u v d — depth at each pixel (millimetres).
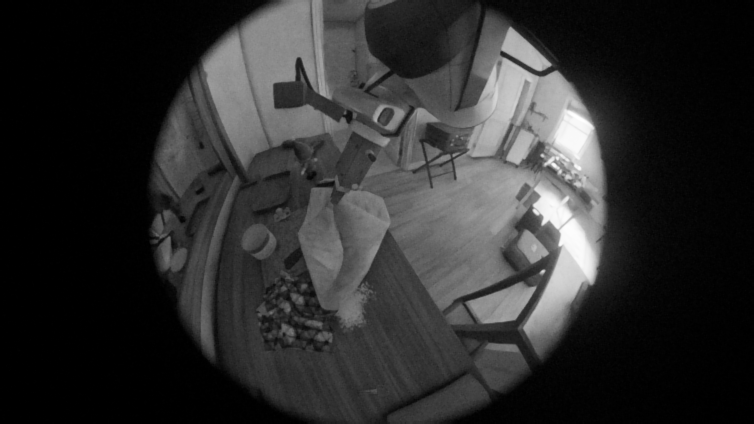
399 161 2219
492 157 2651
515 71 1247
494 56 50
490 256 1135
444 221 1432
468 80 75
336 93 131
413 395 117
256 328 173
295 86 100
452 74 75
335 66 2561
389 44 61
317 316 209
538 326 133
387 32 54
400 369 153
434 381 131
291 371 133
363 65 2440
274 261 274
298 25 488
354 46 2337
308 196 426
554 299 157
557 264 212
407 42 55
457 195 1715
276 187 451
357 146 200
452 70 71
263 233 264
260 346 151
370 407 103
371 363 161
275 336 171
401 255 306
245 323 173
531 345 115
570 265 198
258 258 261
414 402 102
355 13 1470
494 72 76
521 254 936
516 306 772
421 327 203
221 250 287
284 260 274
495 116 1893
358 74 2807
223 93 349
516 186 1949
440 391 109
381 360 165
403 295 247
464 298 770
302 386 117
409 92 150
